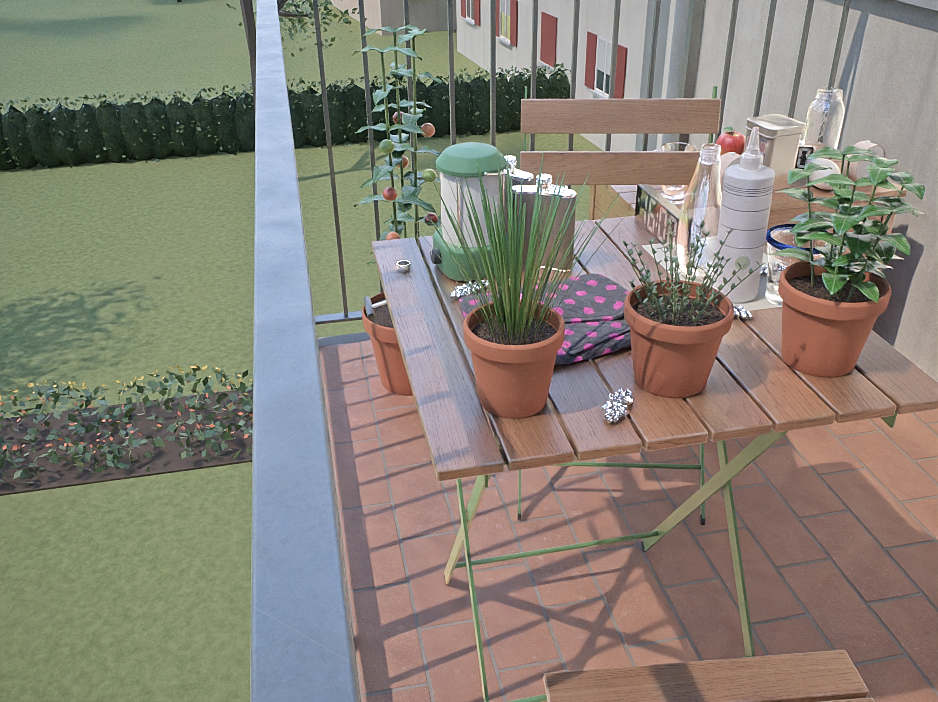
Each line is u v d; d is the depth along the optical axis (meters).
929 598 1.661
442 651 1.573
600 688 0.968
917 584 1.691
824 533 1.819
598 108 1.793
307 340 0.545
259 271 0.634
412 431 2.159
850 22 2.473
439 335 1.115
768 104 2.947
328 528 0.396
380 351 2.240
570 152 1.826
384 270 1.286
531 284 0.830
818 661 0.994
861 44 2.437
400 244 1.368
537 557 1.774
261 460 0.440
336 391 2.322
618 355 1.064
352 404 2.267
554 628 1.614
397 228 2.056
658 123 1.795
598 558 1.768
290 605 0.356
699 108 1.780
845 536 1.810
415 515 1.891
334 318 2.507
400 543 1.818
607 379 1.018
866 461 2.023
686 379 0.963
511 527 1.853
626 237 1.375
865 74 2.436
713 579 1.714
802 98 2.748
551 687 0.970
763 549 1.783
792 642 1.576
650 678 0.978
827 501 1.905
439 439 0.922
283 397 0.489
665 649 1.568
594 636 1.596
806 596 1.670
